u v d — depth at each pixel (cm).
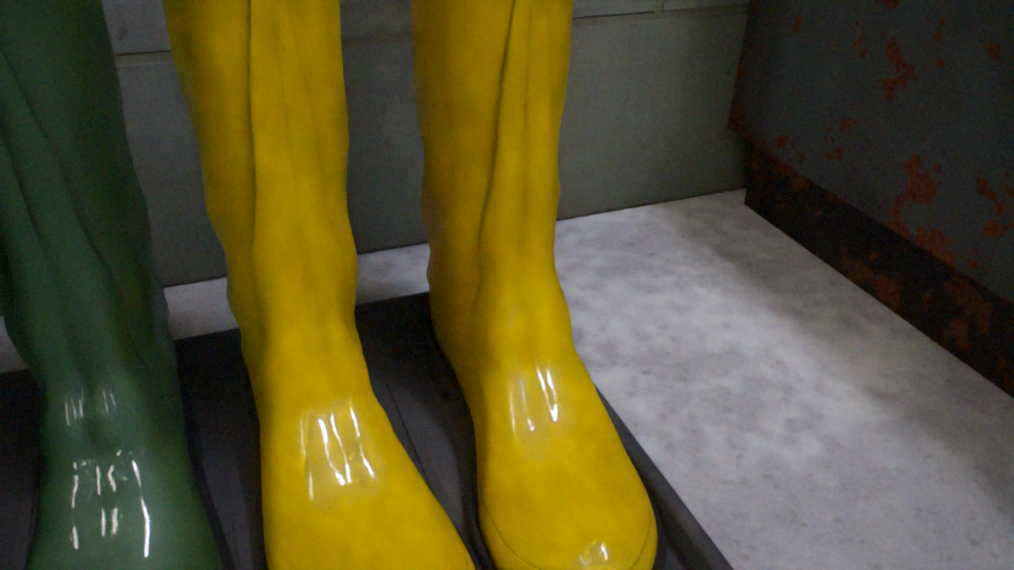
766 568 47.2
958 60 57.6
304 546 40.8
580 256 76.9
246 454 53.0
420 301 65.0
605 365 62.9
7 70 32.7
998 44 54.5
